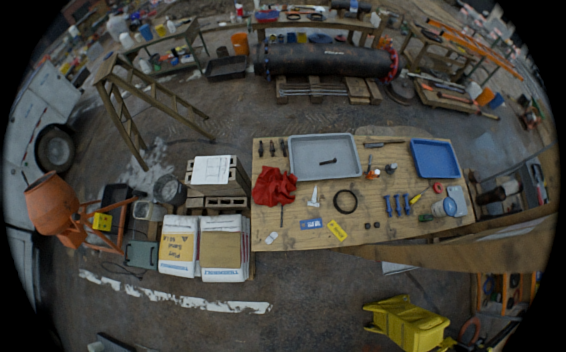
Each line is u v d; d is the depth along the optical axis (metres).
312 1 5.152
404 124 2.175
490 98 2.125
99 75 0.881
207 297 1.509
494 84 2.820
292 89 2.408
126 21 4.279
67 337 1.035
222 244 1.283
